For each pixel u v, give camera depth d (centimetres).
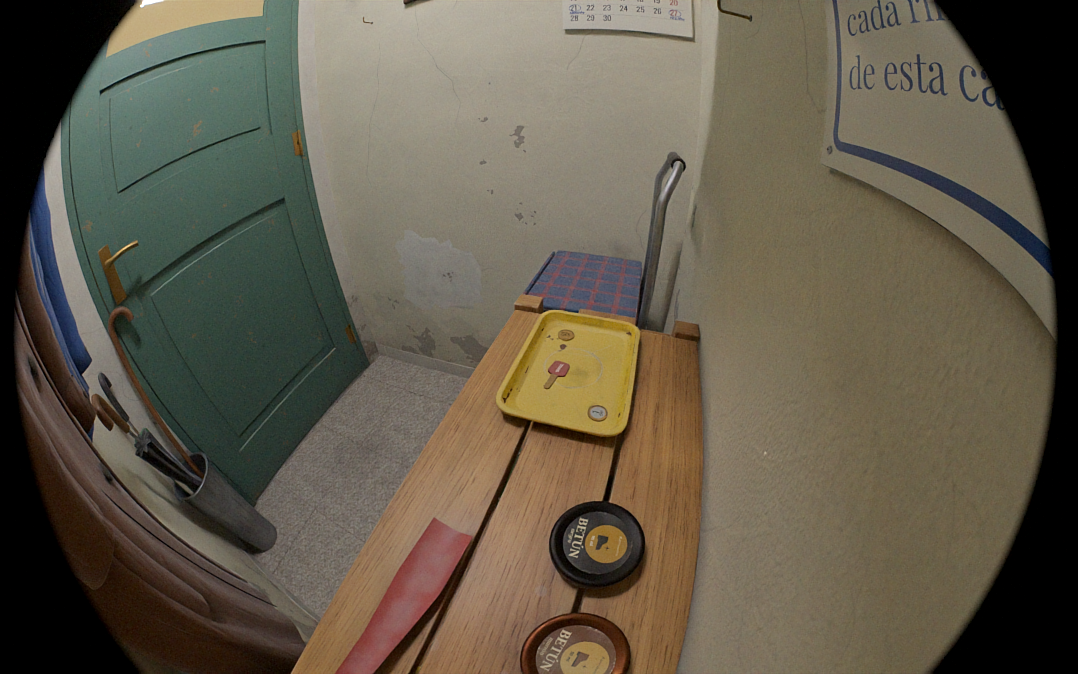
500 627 19.0
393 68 72.1
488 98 73.5
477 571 23.1
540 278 75.5
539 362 43.7
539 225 92.9
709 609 16.9
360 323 140.9
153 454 33.7
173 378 55.0
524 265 102.5
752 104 25.6
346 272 126.2
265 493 90.1
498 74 68.5
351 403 131.5
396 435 119.3
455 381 143.4
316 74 76.0
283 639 17.2
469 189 92.2
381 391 137.9
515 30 59.4
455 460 32.4
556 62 63.0
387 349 152.4
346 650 15.1
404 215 104.3
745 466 21.6
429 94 76.0
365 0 56.0
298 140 82.7
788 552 11.6
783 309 20.4
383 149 90.7
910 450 5.7
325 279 115.5
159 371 49.8
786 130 18.5
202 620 8.2
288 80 66.7
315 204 100.9
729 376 31.2
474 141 82.4
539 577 22.7
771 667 6.9
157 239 43.7
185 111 36.9
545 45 60.6
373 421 124.2
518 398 38.8
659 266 88.5
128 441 35.3
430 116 80.4
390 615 18.3
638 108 65.0
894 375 7.7
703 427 36.6
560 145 77.0
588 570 20.9
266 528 73.0
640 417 36.4
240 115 56.7
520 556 24.3
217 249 66.3
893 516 5.4
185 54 24.6
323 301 116.7
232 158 60.8
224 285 71.7
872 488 7.3
